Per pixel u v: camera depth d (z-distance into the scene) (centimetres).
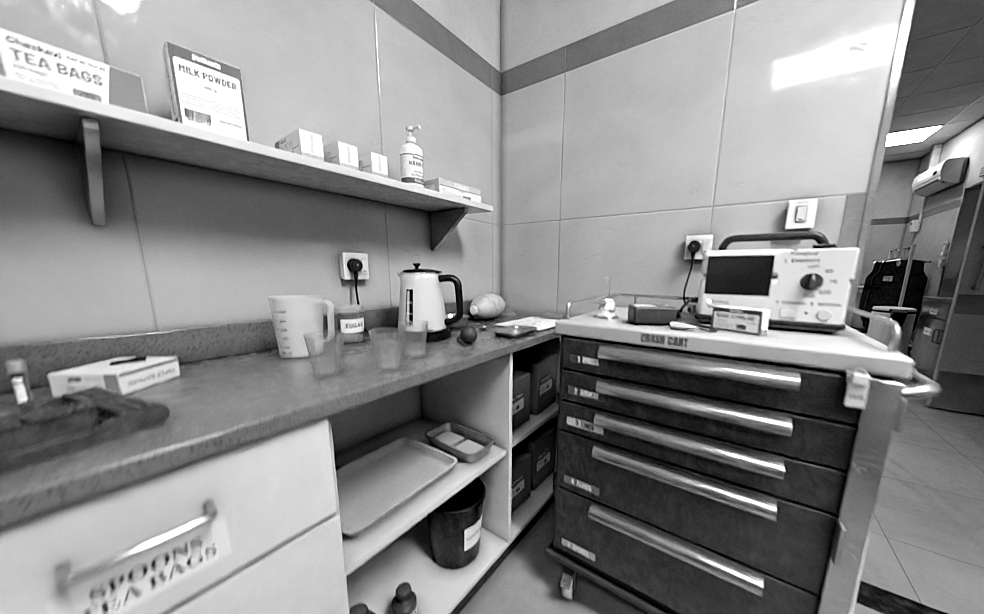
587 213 141.3
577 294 149.3
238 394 57.7
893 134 430.2
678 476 78.4
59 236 61.3
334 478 61.5
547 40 141.2
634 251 132.4
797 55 97.8
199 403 53.7
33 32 56.9
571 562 103.2
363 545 72.3
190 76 62.8
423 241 129.8
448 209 124.7
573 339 91.5
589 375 90.2
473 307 139.5
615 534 92.6
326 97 95.6
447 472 97.4
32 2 56.5
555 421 160.4
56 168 60.2
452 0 128.8
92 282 65.0
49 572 34.9
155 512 41.0
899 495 160.8
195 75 63.3
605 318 98.7
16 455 35.6
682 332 77.9
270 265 89.0
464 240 148.3
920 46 265.2
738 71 106.1
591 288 145.1
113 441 41.7
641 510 87.1
